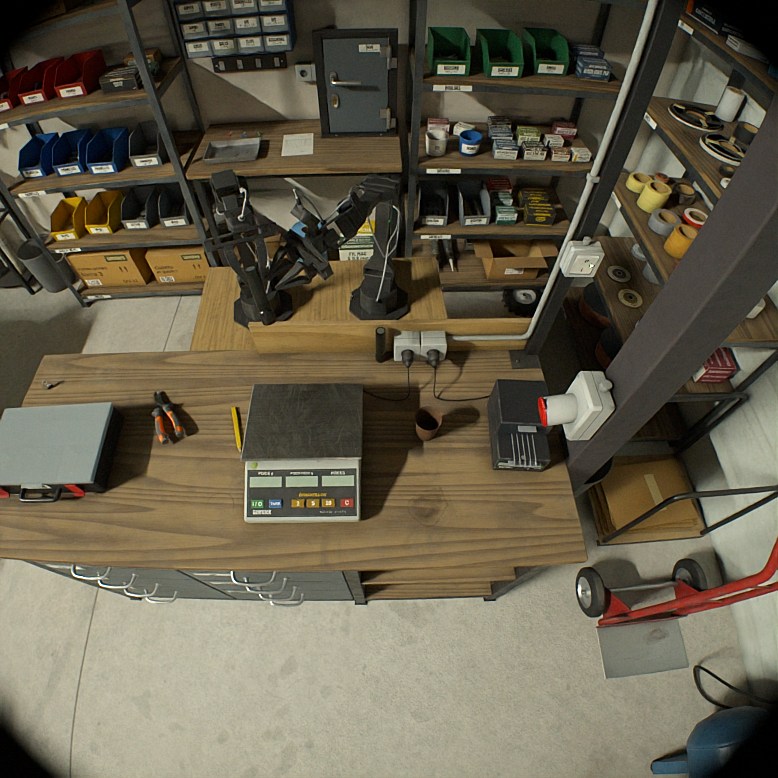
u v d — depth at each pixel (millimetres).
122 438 1184
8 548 1008
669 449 2166
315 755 1490
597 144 2333
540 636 1714
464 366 1317
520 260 2494
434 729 1539
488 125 2179
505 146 1986
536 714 1558
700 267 627
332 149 2036
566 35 1867
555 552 1021
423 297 1566
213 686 1612
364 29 1737
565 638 1707
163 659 1658
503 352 1346
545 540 1037
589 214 915
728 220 560
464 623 1748
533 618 1753
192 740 1502
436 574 1389
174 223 2338
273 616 1762
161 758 1459
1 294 2807
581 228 947
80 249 2329
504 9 1786
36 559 998
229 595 1619
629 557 1879
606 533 1890
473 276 2674
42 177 2030
